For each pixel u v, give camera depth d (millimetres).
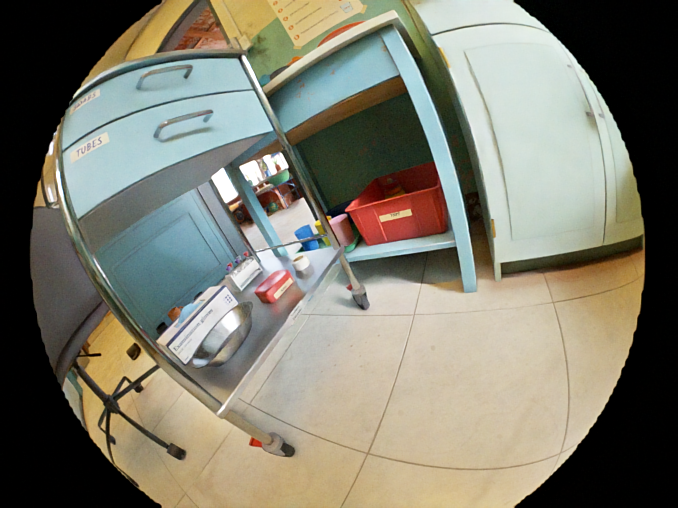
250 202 776
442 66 417
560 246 423
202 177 582
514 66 269
